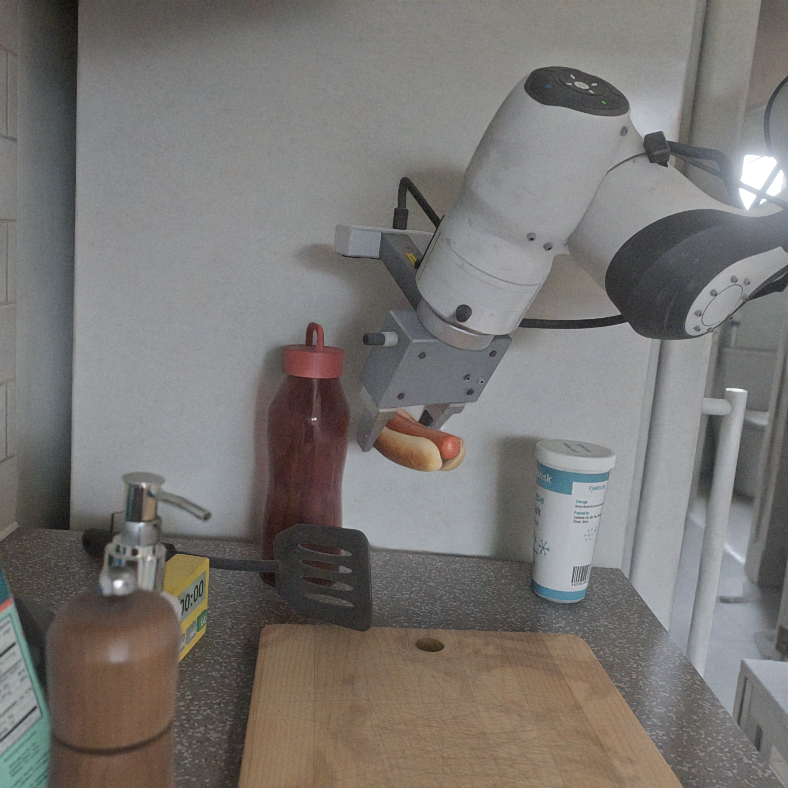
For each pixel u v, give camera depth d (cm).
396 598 74.1
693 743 55.2
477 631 64.9
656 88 80.9
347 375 85.0
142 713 30.0
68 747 30.1
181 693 56.0
